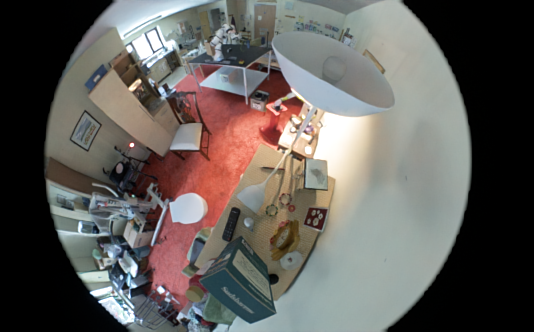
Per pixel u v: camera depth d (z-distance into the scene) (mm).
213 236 489
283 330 150
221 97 2522
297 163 632
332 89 131
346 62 232
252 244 481
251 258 367
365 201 323
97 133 724
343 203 457
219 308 503
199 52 2355
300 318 172
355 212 349
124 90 730
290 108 2403
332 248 354
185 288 1067
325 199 559
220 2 1860
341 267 244
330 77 206
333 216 481
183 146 1498
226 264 213
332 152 851
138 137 1236
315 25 2273
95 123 639
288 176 606
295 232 370
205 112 2349
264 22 2864
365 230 254
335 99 148
